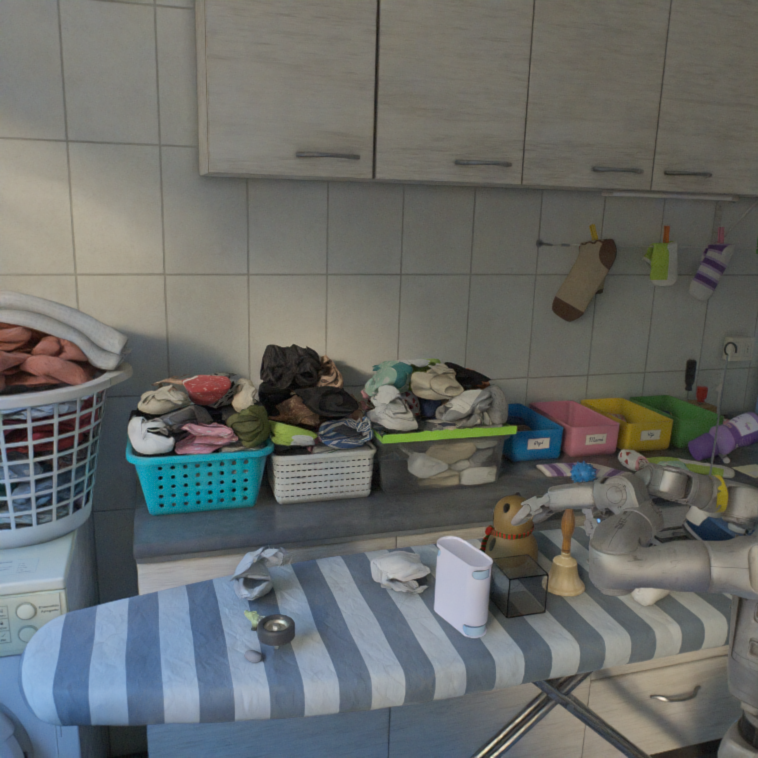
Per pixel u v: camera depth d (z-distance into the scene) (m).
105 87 1.662
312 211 1.866
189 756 1.557
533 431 1.896
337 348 1.972
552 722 1.837
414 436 1.618
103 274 1.757
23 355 1.465
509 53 1.602
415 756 1.735
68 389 1.383
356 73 1.517
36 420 1.528
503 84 1.615
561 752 1.871
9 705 1.386
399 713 1.691
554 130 1.675
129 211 1.739
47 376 1.454
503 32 1.587
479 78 1.596
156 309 1.810
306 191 1.849
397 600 1.333
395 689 1.126
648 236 2.173
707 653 1.941
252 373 1.920
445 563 1.256
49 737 1.425
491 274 2.054
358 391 2.019
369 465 1.632
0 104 1.609
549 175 1.698
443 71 1.569
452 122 1.601
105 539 1.910
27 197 1.668
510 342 2.121
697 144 1.794
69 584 1.411
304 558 1.525
